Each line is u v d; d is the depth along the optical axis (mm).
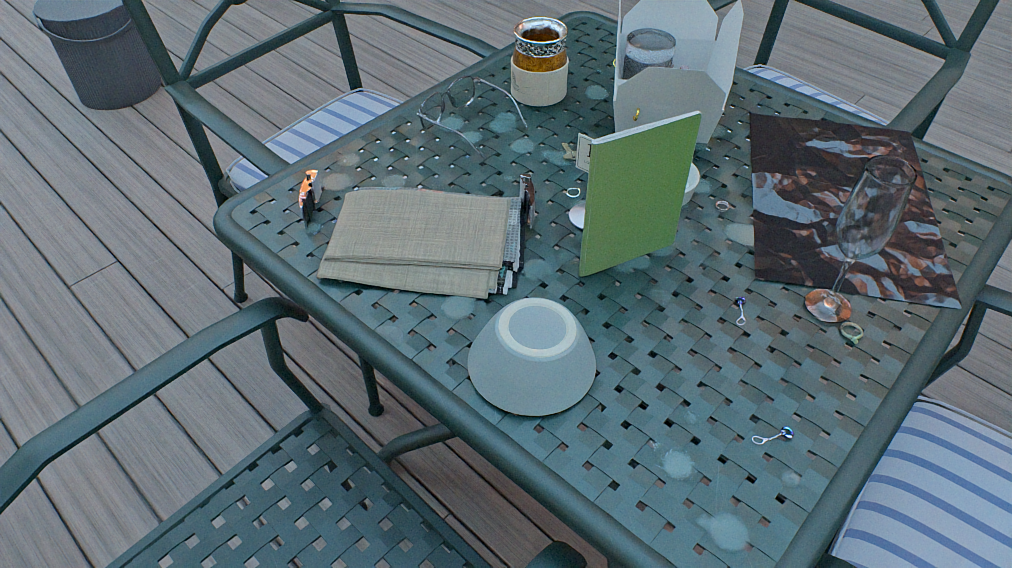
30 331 1836
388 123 1202
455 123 1197
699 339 879
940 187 1081
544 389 784
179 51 2841
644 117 1129
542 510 1496
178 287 1943
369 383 1599
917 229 1013
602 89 1268
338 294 932
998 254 981
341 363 1762
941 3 3124
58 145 2405
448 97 1258
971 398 1681
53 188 2261
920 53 2814
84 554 1459
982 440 1065
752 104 1239
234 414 1662
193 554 1000
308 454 1112
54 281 1960
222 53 2826
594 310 911
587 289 938
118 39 2411
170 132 2450
